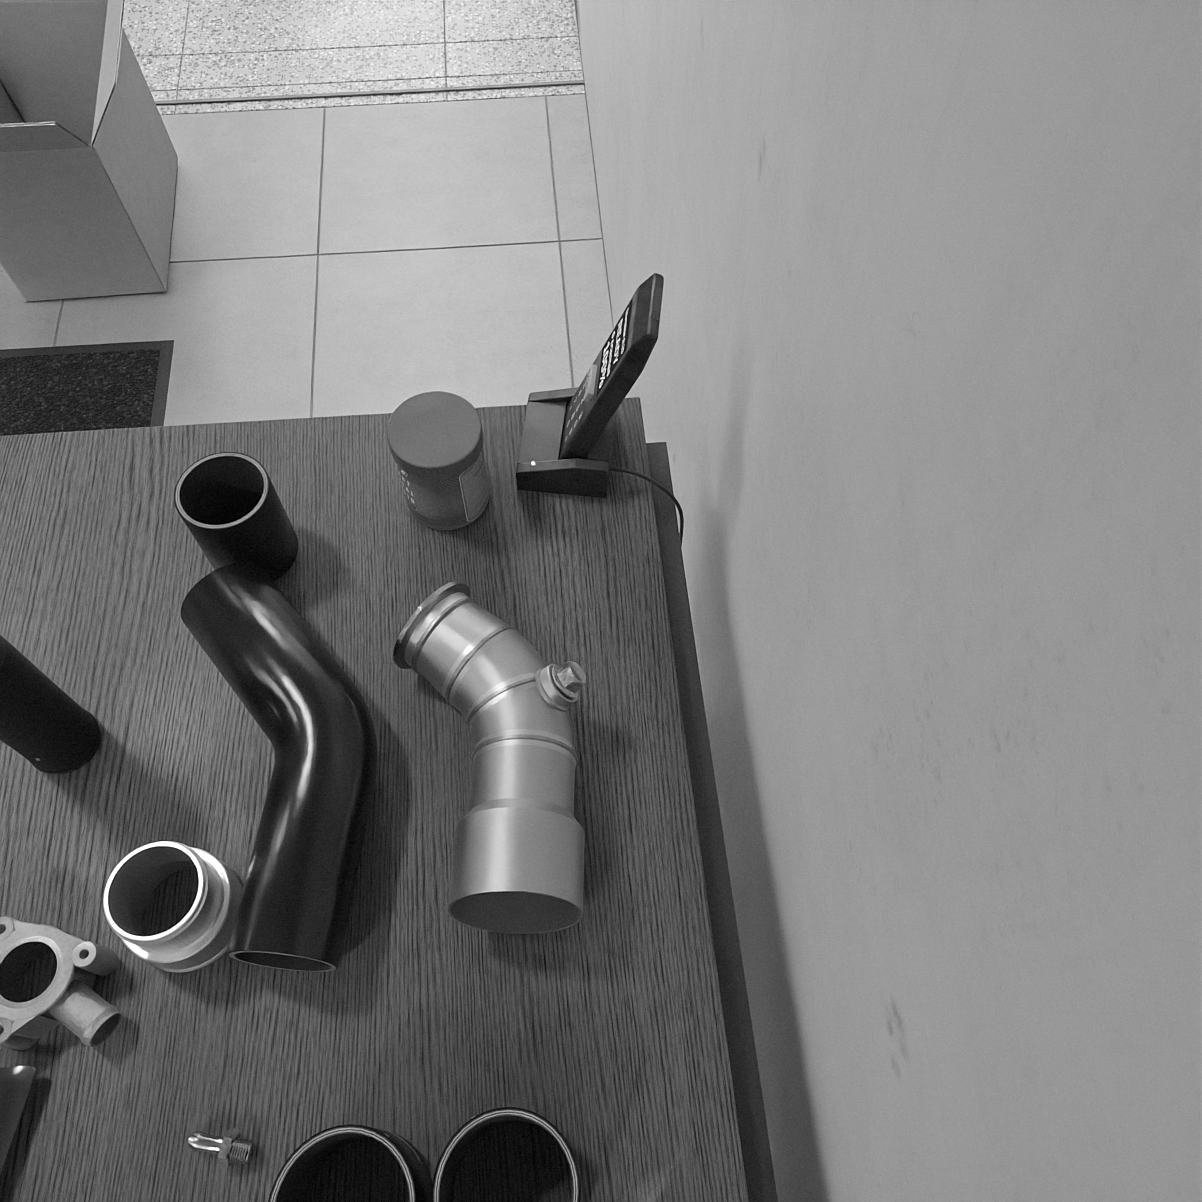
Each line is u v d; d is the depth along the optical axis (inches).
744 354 32.55
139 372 78.21
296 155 89.49
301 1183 25.52
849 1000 25.83
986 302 15.34
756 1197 27.11
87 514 35.68
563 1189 26.41
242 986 28.63
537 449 35.61
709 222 37.07
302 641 30.64
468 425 32.77
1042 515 14.09
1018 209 14.19
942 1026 19.44
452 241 84.89
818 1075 29.84
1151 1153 12.74
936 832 18.93
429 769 31.45
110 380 77.85
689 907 29.57
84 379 77.89
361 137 90.55
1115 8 11.75
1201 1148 11.75
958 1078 18.84
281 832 27.74
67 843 30.45
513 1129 27.02
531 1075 27.60
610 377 31.42
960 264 16.15
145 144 80.78
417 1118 27.14
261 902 26.93
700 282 39.78
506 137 90.59
